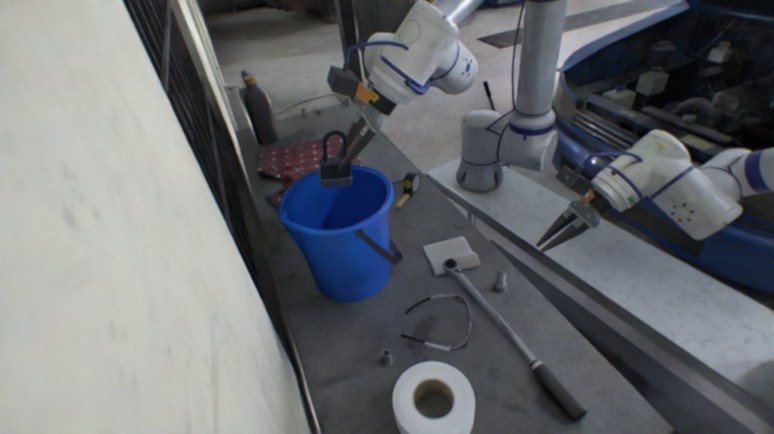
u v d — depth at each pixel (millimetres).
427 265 1103
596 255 1327
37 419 111
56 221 156
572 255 1338
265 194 1457
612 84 2337
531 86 1304
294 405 698
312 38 6257
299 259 1173
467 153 1610
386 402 819
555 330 908
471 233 1185
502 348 886
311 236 880
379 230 924
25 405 109
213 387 279
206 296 349
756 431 1460
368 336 945
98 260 178
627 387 793
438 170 1818
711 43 2412
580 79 2330
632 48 2359
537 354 867
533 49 1228
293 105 4256
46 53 199
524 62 1276
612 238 1380
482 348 891
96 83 258
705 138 1757
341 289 994
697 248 1702
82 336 146
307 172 1537
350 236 874
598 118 1977
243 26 7388
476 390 819
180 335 249
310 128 1843
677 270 1246
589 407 771
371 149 1635
